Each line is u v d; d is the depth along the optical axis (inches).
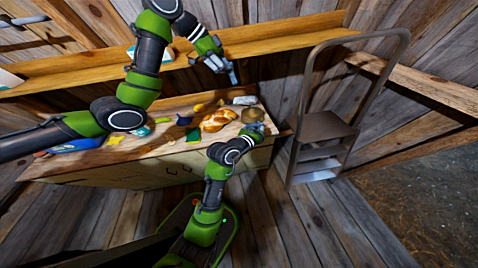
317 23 23.02
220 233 33.82
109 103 12.42
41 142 10.56
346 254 35.25
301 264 34.88
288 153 57.74
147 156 24.55
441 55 19.52
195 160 30.81
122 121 13.00
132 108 13.02
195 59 15.61
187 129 26.97
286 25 22.48
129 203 50.38
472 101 16.29
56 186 45.74
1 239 33.56
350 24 27.00
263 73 34.12
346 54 29.87
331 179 46.35
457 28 17.61
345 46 29.43
